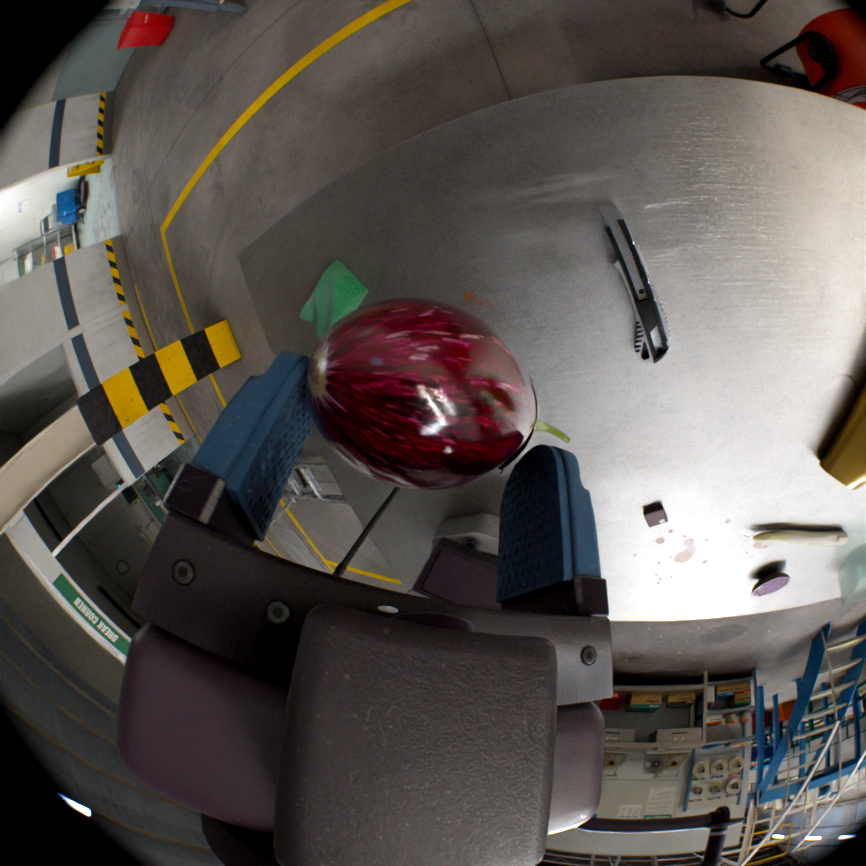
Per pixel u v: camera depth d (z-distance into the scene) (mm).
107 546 3454
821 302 206
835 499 292
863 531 284
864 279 163
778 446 303
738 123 154
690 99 161
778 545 368
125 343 2151
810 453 286
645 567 482
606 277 292
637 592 523
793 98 102
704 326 279
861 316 183
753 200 193
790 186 164
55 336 1285
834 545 322
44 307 1084
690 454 356
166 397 1388
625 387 345
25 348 928
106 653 2526
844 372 222
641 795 1540
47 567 985
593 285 301
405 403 68
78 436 889
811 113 101
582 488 95
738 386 293
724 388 301
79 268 1409
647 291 275
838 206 143
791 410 276
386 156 285
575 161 240
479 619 53
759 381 280
